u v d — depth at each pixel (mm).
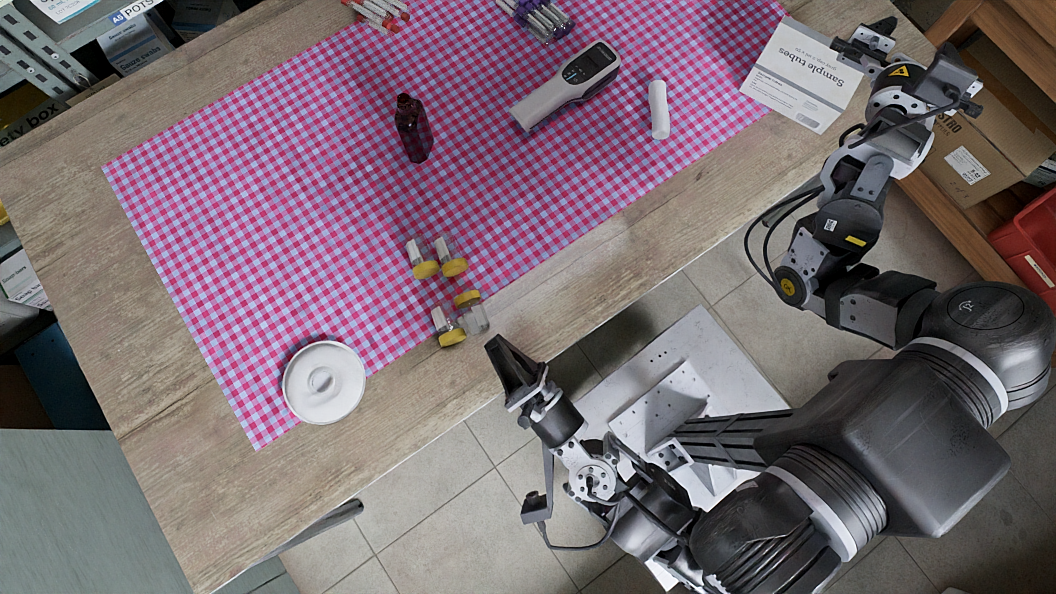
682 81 1049
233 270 957
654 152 1014
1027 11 1136
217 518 863
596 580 1585
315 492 874
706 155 1014
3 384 1506
